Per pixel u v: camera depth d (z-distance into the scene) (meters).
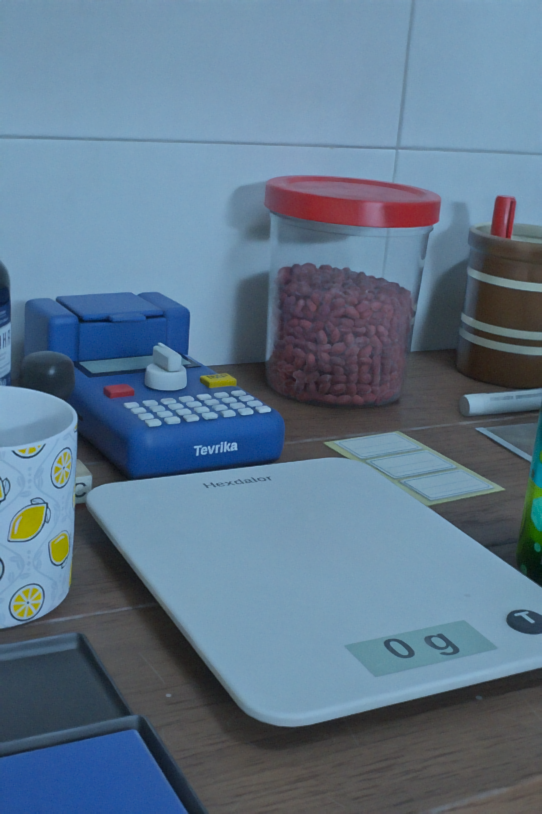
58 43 0.717
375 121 0.846
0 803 0.340
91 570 0.520
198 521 0.539
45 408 0.499
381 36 0.824
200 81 0.771
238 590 0.476
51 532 0.461
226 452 0.634
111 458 0.633
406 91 0.850
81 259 0.775
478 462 0.696
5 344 0.677
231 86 0.782
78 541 0.547
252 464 0.649
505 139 0.908
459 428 0.755
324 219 0.719
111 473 0.632
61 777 0.355
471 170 0.902
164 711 0.418
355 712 0.404
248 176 0.813
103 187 0.764
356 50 0.818
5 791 0.346
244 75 0.784
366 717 0.424
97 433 0.644
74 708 0.409
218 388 0.681
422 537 0.542
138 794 0.350
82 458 0.650
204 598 0.467
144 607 0.494
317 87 0.814
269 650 0.432
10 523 0.444
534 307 0.829
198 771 0.385
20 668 0.431
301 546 0.522
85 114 0.741
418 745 0.410
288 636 0.443
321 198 0.716
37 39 0.710
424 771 0.395
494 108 0.893
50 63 0.719
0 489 0.437
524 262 0.820
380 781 0.388
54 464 0.452
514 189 0.929
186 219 0.801
